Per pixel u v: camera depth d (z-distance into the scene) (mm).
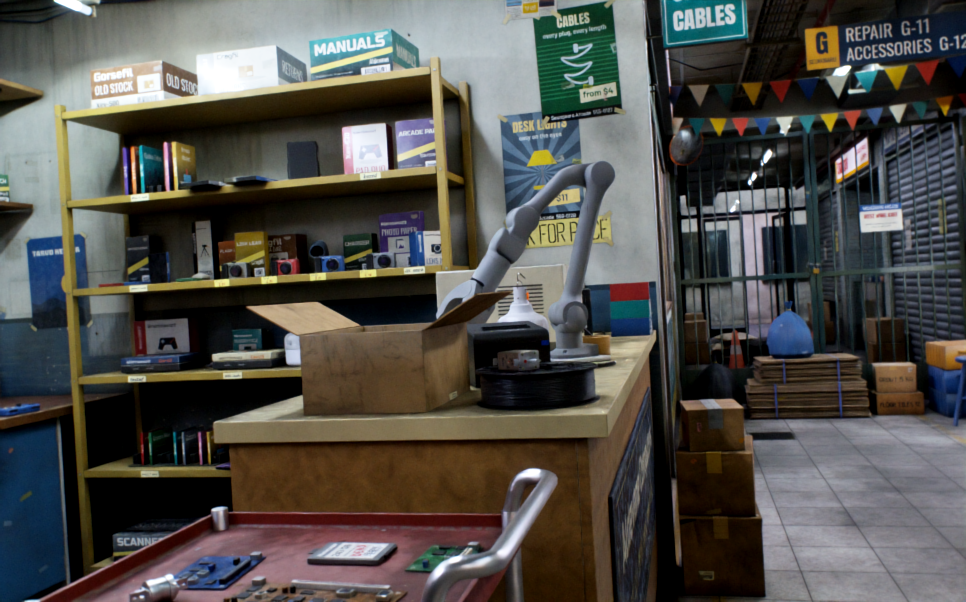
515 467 1266
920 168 7851
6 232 3838
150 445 3295
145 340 3557
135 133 3618
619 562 1510
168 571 1096
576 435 1233
